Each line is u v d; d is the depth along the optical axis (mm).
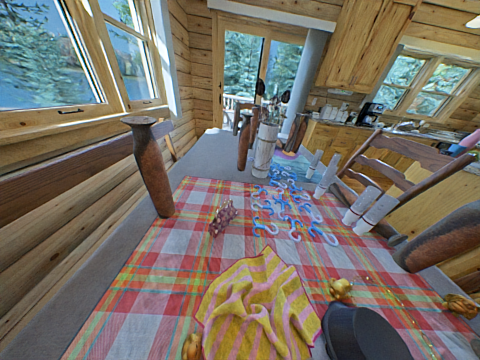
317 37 1935
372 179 2645
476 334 288
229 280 299
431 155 638
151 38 1301
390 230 443
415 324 288
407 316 297
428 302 326
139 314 246
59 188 460
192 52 2127
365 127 2172
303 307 283
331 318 244
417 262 359
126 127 1050
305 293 299
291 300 284
